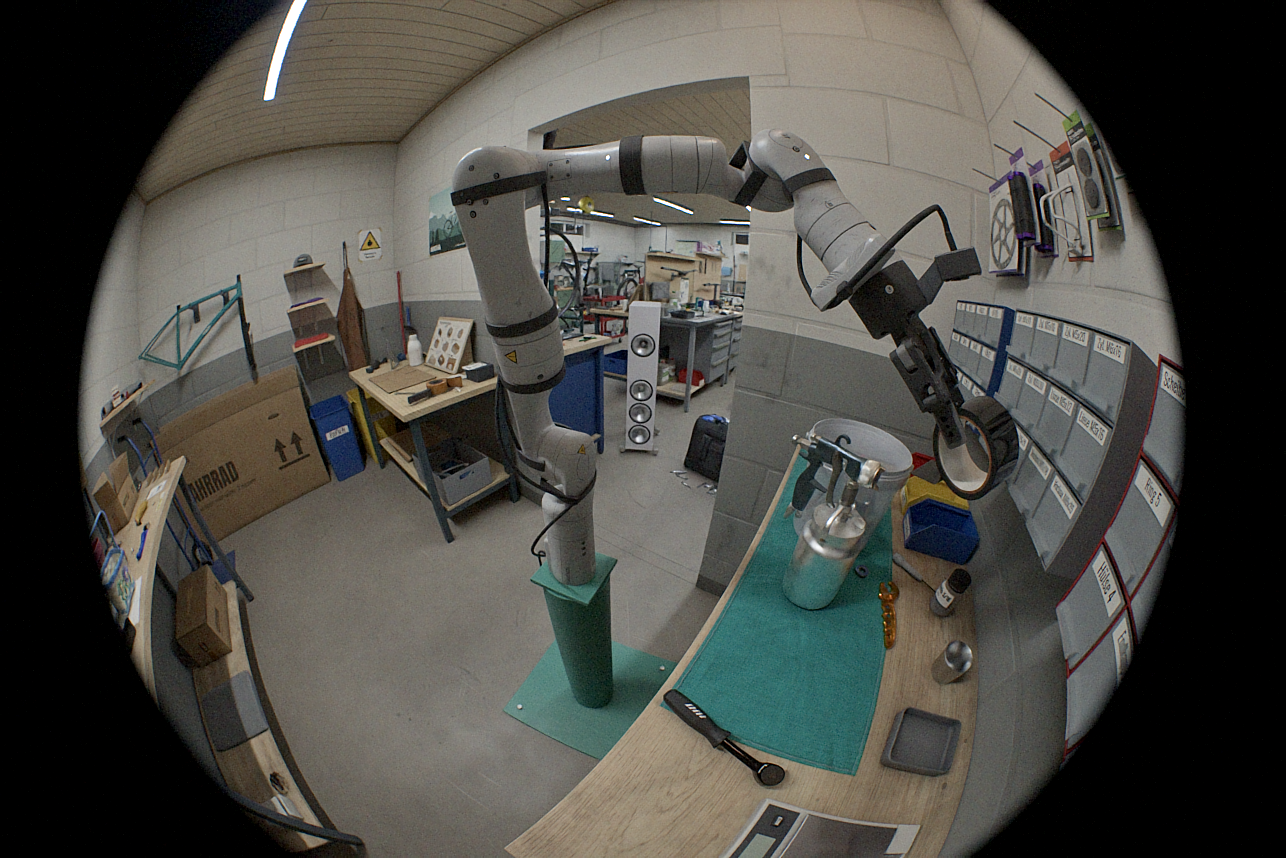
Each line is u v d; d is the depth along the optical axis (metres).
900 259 0.227
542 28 0.816
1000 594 0.292
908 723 0.224
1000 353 0.348
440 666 1.020
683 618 1.354
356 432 2.403
